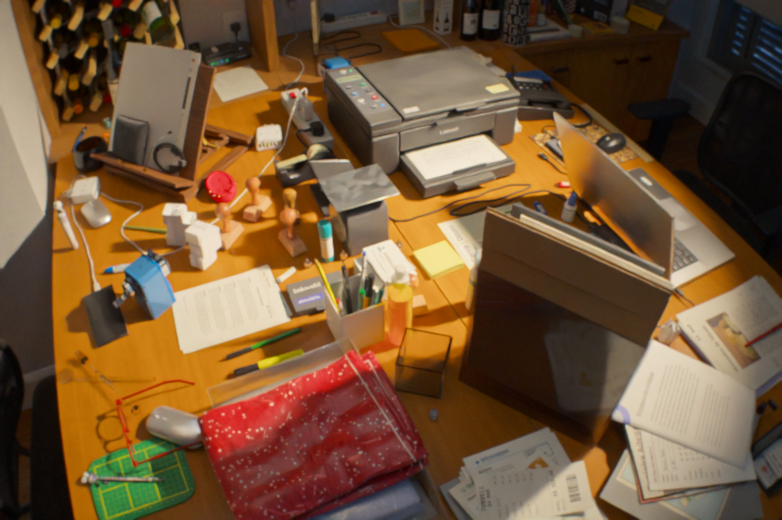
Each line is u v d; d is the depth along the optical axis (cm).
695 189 178.4
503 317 83.6
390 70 145.2
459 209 130.3
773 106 153.3
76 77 152.4
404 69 145.6
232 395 96.3
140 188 137.0
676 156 280.1
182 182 127.6
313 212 129.5
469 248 121.3
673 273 114.4
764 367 96.7
